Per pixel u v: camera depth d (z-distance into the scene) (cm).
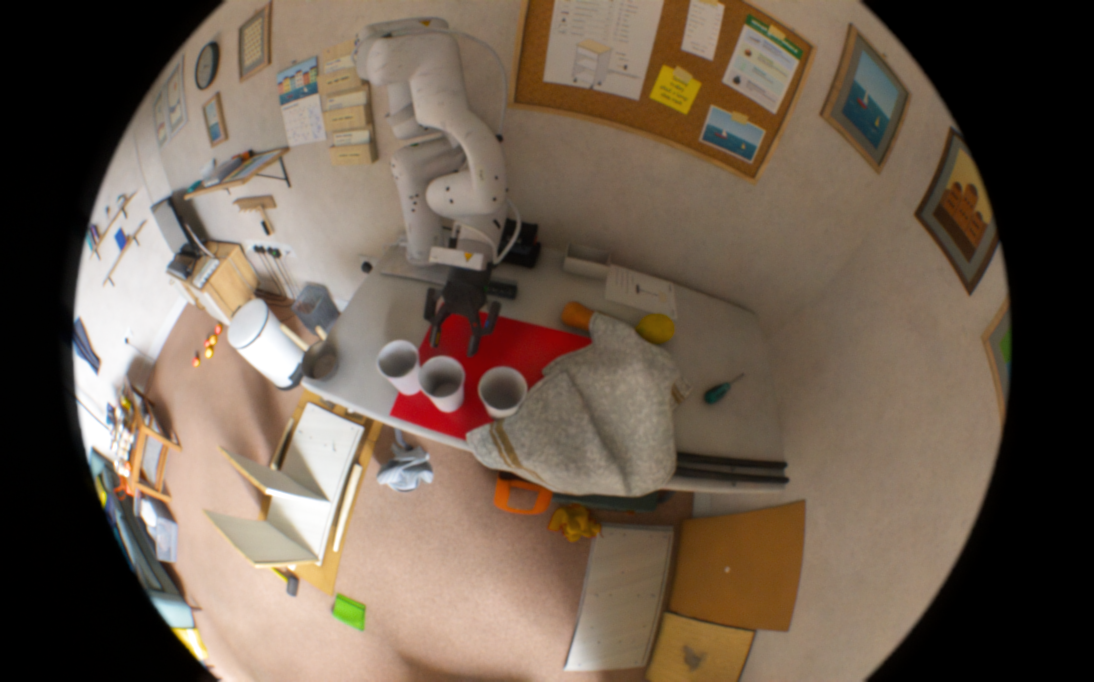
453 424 52.5
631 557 97.3
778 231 61.4
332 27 28.2
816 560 39.4
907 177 22.2
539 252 82.1
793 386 77.8
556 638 75.6
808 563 41.6
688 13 25.0
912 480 19.8
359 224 90.9
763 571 55.5
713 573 74.8
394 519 95.3
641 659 67.6
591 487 58.6
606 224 76.9
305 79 40.3
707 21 25.1
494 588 86.5
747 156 48.3
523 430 53.5
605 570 93.6
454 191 39.3
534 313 69.5
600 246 83.6
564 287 75.6
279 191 77.7
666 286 82.3
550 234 83.8
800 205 52.4
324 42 31.8
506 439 52.1
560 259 81.6
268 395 109.4
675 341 71.2
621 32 33.6
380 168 70.9
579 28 34.6
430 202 42.8
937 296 20.0
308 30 25.6
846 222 48.1
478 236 46.8
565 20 33.3
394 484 95.6
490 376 50.6
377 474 95.1
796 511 56.7
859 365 49.4
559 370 59.3
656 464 49.6
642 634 75.8
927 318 24.2
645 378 50.4
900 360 33.7
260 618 41.5
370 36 19.8
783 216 57.3
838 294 61.1
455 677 57.7
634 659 67.8
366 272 108.4
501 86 49.4
